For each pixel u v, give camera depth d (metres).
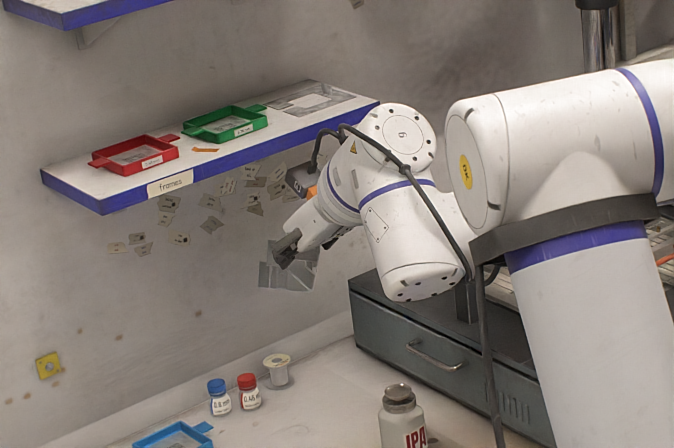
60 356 1.981
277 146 1.894
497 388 1.935
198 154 1.865
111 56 1.904
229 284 2.121
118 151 1.895
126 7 1.707
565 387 1.129
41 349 1.960
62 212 1.923
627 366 1.109
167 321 2.073
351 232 2.235
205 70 1.997
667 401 1.111
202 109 2.011
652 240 2.197
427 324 2.035
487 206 1.146
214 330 2.128
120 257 1.996
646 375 1.110
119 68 1.916
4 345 1.925
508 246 1.145
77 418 2.025
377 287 2.139
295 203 2.154
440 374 2.040
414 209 1.719
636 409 1.104
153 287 2.042
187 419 2.105
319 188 1.862
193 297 2.089
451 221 1.718
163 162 1.847
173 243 2.042
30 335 1.944
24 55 1.830
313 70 2.108
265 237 2.138
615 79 1.174
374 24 2.152
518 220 1.148
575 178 1.134
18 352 1.940
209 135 1.896
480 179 1.148
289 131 1.905
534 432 1.899
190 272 2.074
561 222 1.129
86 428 2.039
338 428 2.033
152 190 1.796
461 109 1.161
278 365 2.140
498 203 1.134
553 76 2.408
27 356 1.950
